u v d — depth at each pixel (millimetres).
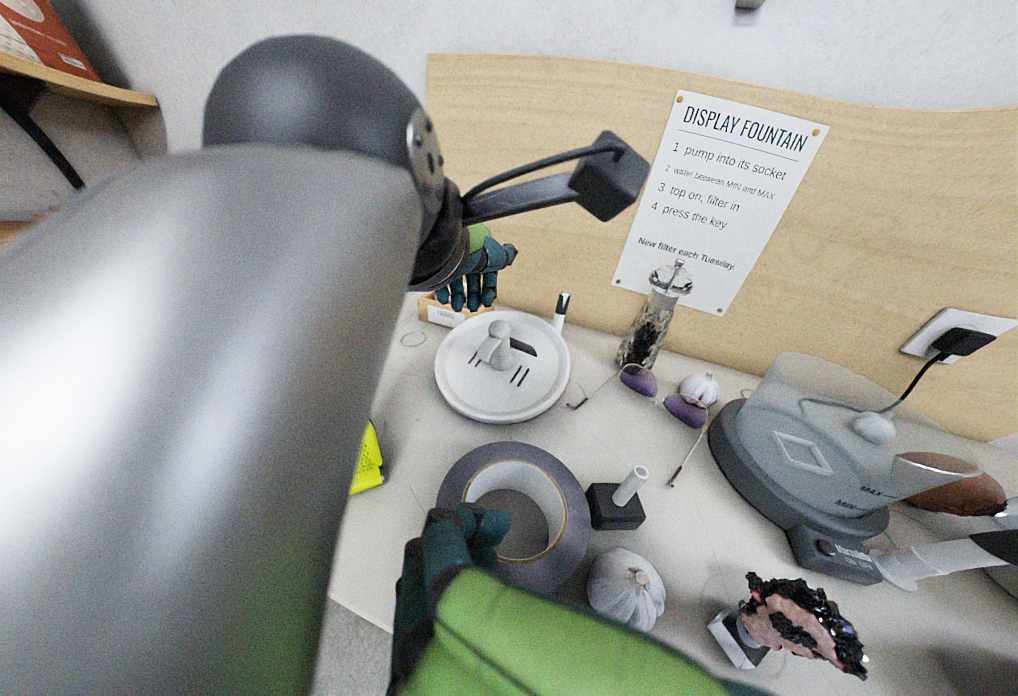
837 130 290
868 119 275
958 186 276
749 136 328
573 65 353
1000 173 264
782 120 306
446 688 52
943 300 331
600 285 511
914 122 264
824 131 295
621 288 501
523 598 59
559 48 361
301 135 56
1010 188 267
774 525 253
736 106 316
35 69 485
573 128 396
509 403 335
